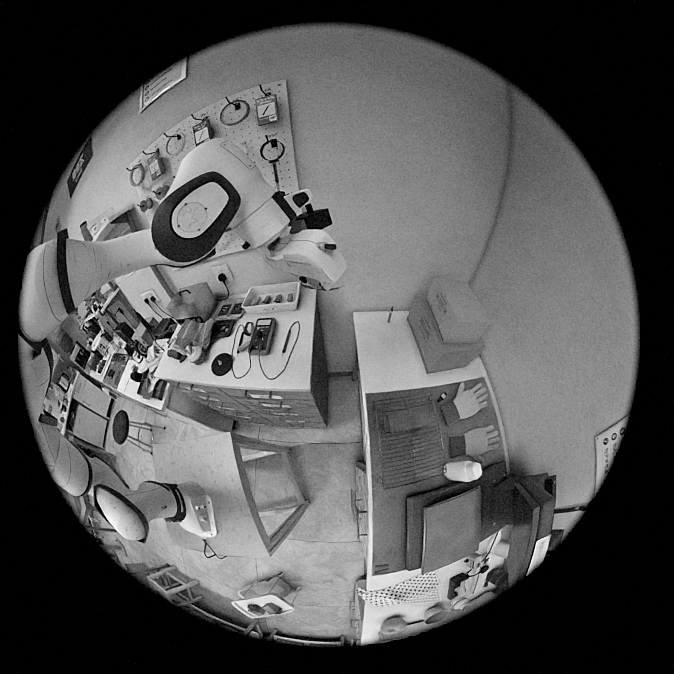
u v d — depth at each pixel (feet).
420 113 0.618
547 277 0.812
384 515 1.120
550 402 0.752
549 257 0.715
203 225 0.431
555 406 0.666
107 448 2.376
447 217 1.555
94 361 2.138
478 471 0.860
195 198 0.363
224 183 0.414
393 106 0.622
